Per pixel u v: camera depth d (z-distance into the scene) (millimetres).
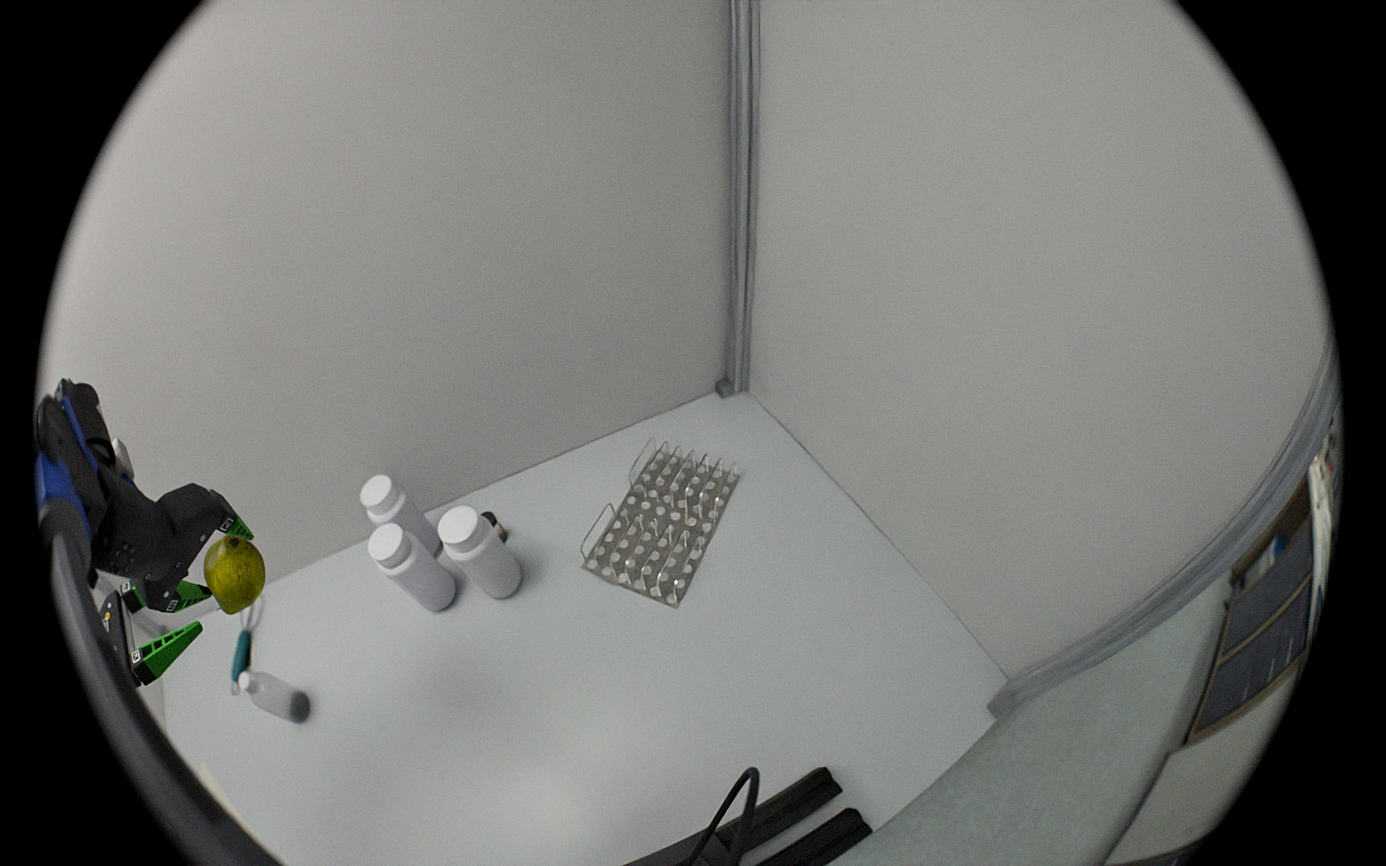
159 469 354
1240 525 146
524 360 649
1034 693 404
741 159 567
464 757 450
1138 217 191
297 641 534
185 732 324
